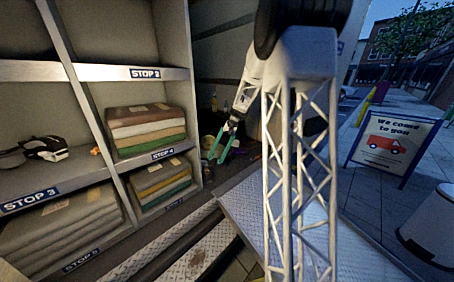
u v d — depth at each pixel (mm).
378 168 1874
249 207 906
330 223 222
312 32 198
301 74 199
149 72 530
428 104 7732
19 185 466
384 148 1831
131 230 689
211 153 930
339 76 1391
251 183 1063
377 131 1871
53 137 575
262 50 246
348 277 725
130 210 653
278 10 188
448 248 977
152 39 816
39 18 545
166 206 794
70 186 475
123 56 751
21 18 519
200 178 921
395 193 1688
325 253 791
